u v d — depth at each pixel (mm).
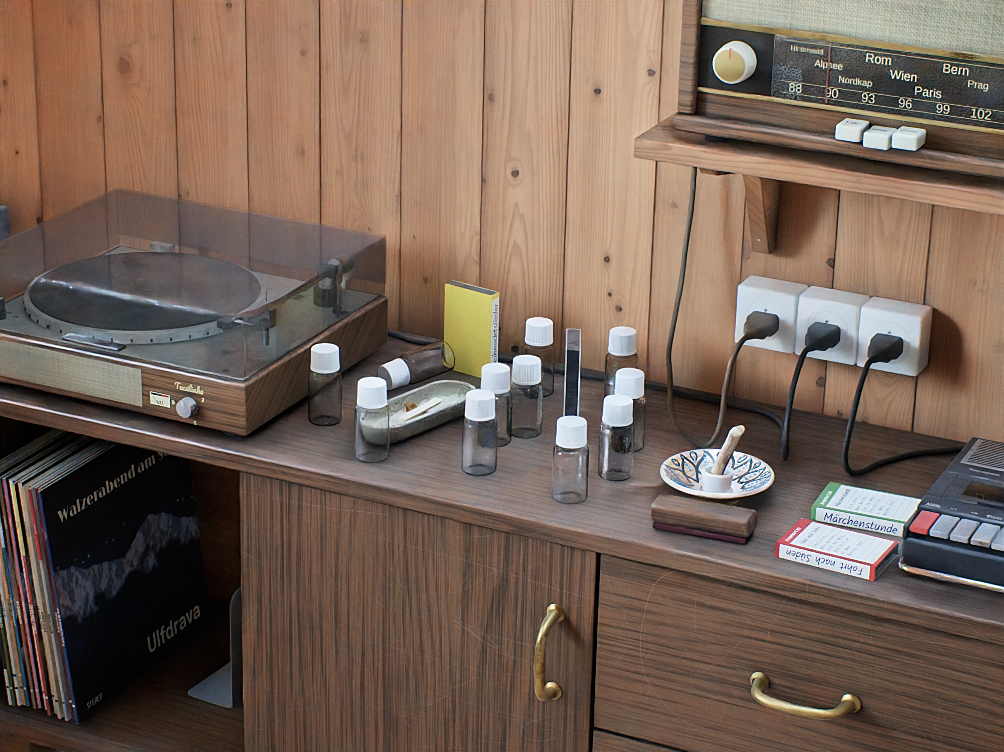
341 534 2751
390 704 2799
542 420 2868
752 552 2550
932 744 2503
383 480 2699
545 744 2720
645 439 2822
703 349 2955
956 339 2805
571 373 2788
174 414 2807
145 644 3201
